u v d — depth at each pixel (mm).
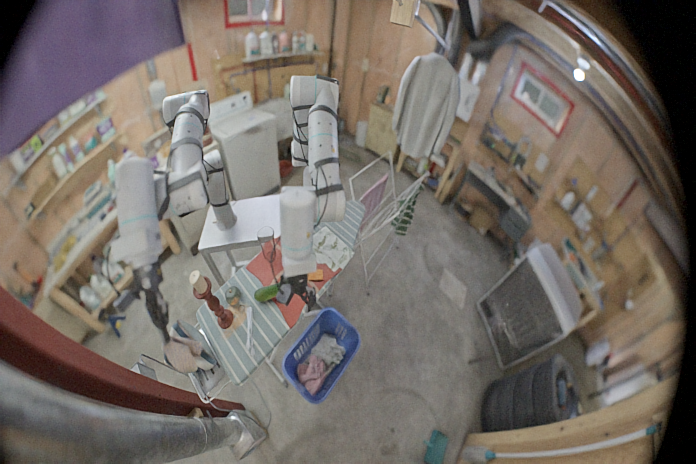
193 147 416
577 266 1343
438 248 2302
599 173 819
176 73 1229
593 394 975
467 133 2252
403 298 1881
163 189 352
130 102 996
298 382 1350
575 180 1151
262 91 2181
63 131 508
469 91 1641
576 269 1322
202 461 982
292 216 467
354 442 1208
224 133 1575
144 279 298
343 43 2601
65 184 703
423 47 1956
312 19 1932
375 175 3009
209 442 524
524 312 1242
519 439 668
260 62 1884
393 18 460
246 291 806
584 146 898
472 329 1741
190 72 1351
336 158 573
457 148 2222
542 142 1413
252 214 1225
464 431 1217
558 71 776
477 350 1609
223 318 697
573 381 642
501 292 1527
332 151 561
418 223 2504
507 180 2110
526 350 1201
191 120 426
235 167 1802
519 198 2054
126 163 240
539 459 441
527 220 1757
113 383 258
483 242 2514
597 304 1088
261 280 840
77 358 174
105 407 186
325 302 1791
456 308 1864
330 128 551
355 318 1735
